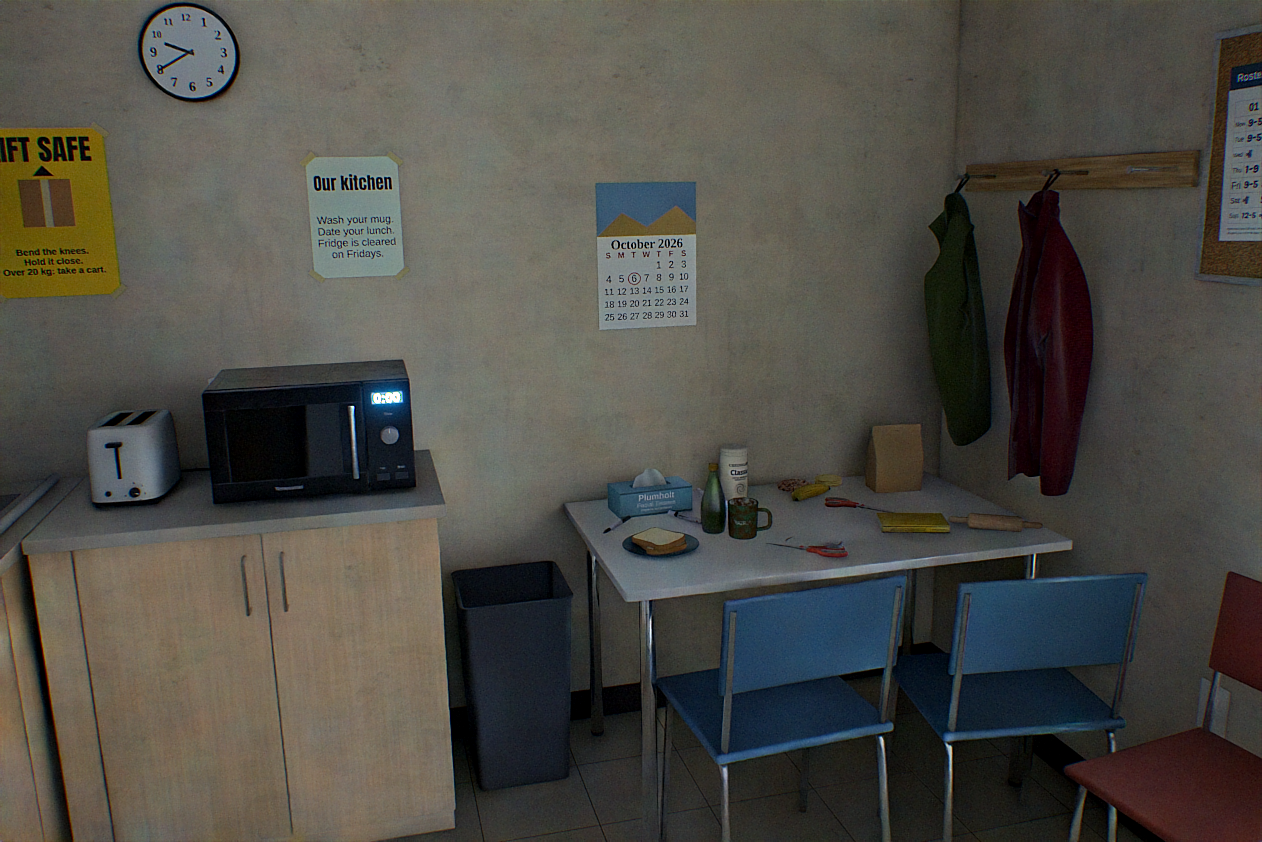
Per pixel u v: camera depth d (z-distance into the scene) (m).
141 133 2.587
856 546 2.617
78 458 2.705
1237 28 2.097
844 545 2.626
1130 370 2.497
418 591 2.447
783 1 2.938
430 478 2.621
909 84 3.088
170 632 2.317
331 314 2.796
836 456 3.281
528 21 2.772
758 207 3.045
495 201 2.847
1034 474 2.801
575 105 2.849
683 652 3.284
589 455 3.068
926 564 2.528
